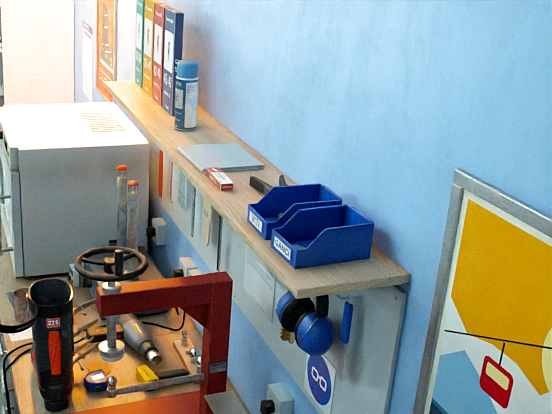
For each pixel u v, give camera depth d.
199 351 2.455
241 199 1.729
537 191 1.112
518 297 1.158
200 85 2.491
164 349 2.569
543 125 1.091
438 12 1.297
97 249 1.979
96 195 2.931
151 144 3.122
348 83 1.600
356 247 1.459
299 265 1.413
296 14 1.802
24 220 2.850
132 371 2.432
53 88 4.709
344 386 1.689
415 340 1.440
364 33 1.526
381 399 1.544
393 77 1.442
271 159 2.002
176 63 2.297
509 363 1.187
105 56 3.808
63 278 2.984
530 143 1.118
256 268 2.112
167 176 2.884
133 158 2.939
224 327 2.103
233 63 2.203
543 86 1.084
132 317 2.593
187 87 2.166
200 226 2.556
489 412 1.241
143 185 2.996
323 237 1.415
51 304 2.272
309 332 1.636
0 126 3.115
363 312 1.586
